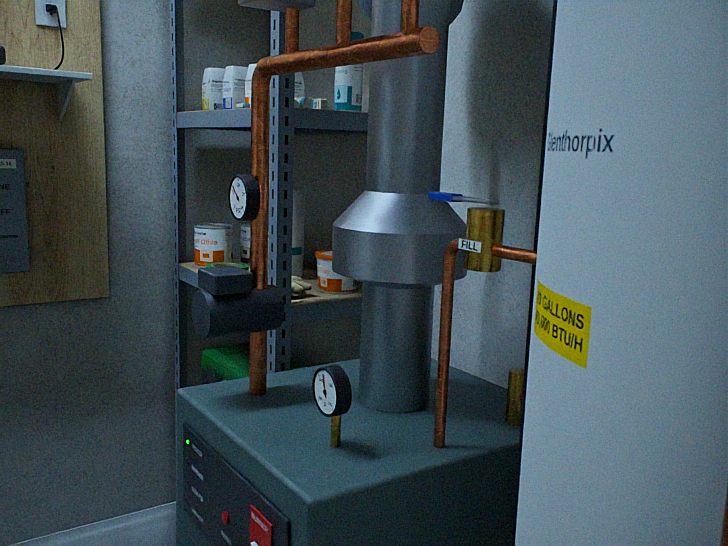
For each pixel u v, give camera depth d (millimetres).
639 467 515
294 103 1620
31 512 1966
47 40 1779
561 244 595
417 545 1037
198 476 1232
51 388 1940
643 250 501
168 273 2072
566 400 586
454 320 1593
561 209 595
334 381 1031
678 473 491
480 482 1092
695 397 476
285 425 1158
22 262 1749
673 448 492
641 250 503
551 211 623
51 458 1971
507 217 1436
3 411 1881
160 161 2005
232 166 2129
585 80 556
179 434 1318
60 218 1863
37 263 1850
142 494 2140
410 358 1219
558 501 601
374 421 1188
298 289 1605
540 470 635
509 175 1424
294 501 949
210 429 1186
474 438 1133
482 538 1116
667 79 477
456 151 1548
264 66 1159
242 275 1204
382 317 1209
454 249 1028
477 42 1472
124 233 1982
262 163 1218
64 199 1861
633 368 514
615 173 522
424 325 1225
